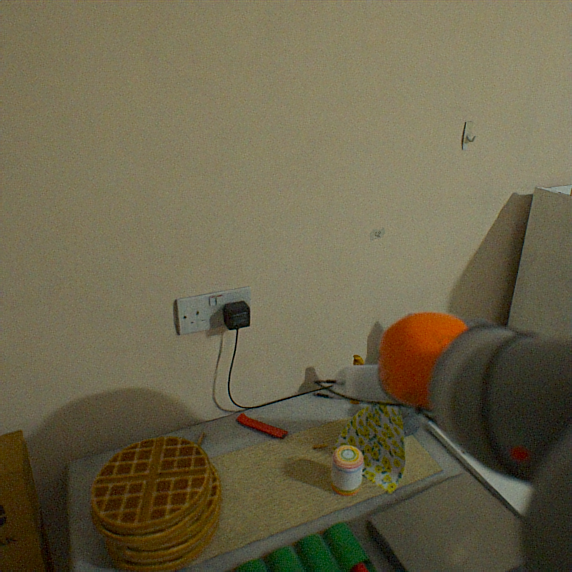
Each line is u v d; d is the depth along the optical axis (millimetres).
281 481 897
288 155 955
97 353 918
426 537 770
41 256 817
